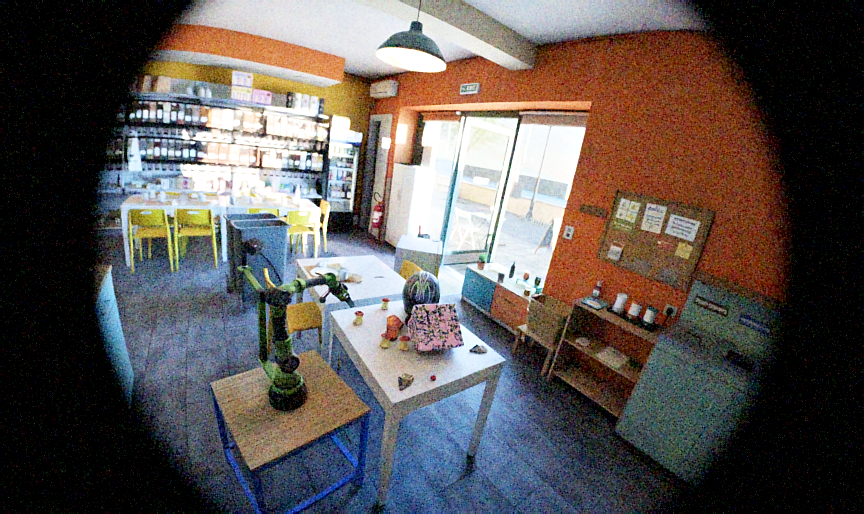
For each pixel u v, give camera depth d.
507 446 1.962
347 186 6.221
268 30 3.650
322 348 2.012
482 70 3.670
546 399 2.472
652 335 2.069
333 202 6.097
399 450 1.808
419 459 1.771
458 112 4.555
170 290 2.938
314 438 1.176
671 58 2.078
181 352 2.165
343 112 5.917
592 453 1.975
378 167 6.002
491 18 2.599
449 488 1.616
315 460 1.628
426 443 1.893
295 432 1.182
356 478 1.577
